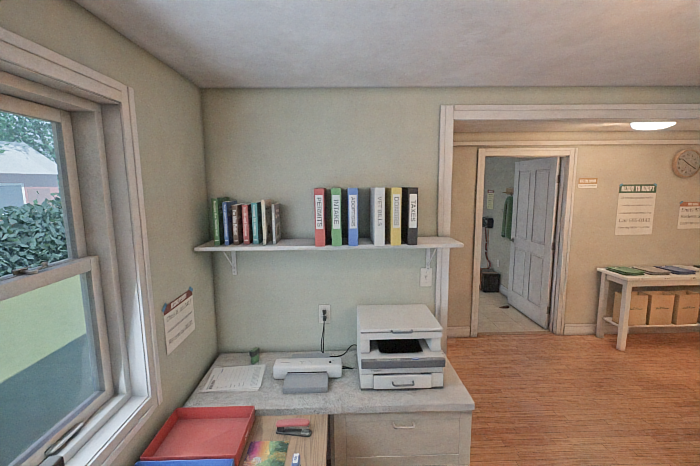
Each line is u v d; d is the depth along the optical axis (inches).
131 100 47.42
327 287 79.56
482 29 46.34
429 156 75.98
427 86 73.24
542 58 57.44
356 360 76.31
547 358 132.64
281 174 75.69
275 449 50.71
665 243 148.65
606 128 133.82
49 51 34.06
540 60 58.37
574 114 75.11
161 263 56.03
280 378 69.02
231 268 78.34
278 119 74.04
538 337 150.69
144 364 50.80
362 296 80.09
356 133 74.88
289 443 52.01
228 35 47.32
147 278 50.76
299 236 77.72
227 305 79.53
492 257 224.28
